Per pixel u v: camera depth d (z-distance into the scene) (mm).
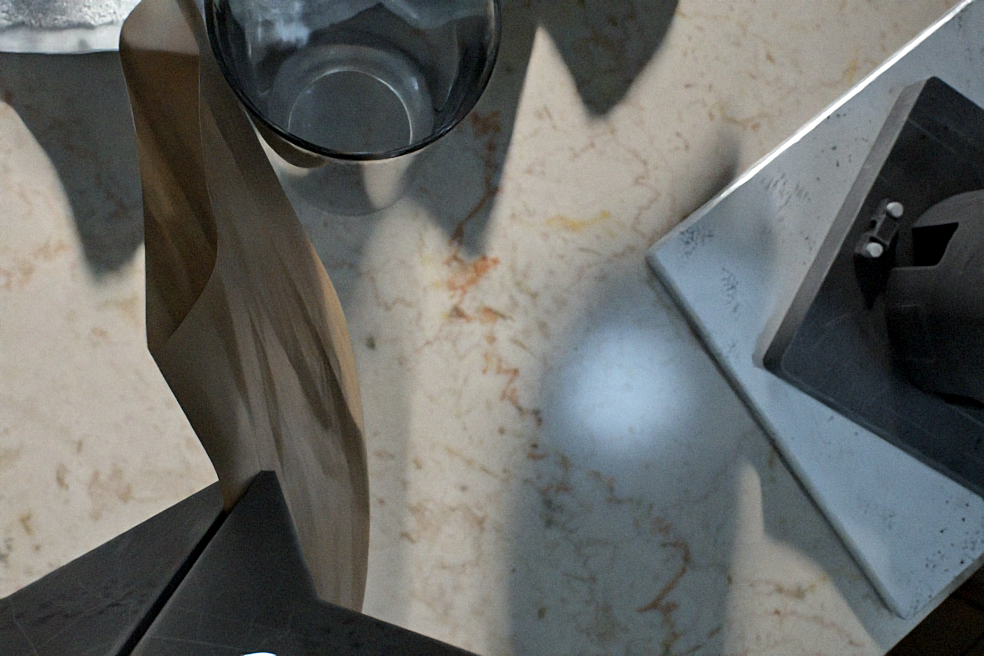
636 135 341
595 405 343
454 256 329
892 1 361
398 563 330
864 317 337
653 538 351
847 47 358
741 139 350
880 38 360
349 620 88
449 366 331
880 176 336
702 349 351
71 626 85
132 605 89
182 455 313
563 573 344
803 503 364
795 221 346
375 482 327
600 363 343
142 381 309
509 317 334
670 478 351
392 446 328
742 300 343
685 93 344
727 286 341
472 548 336
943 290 306
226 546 104
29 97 297
